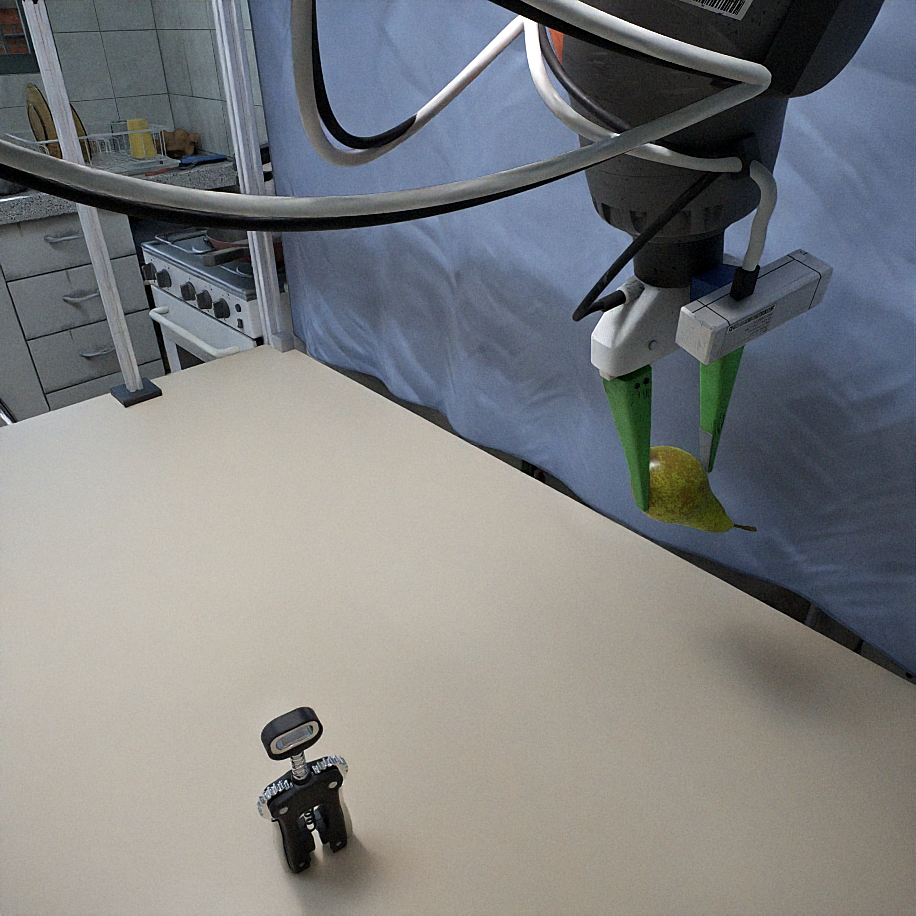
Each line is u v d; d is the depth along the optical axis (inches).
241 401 43.02
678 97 12.36
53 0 85.31
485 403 37.03
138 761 22.31
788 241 22.70
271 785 17.96
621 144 10.64
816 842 20.01
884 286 21.75
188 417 41.35
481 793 21.40
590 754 22.52
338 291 43.82
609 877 19.26
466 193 10.51
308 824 18.97
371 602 28.38
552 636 26.81
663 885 19.07
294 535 32.02
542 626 27.25
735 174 13.21
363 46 34.98
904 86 19.09
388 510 33.60
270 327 48.90
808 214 21.94
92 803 21.09
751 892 18.87
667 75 12.03
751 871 19.35
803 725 23.36
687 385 27.30
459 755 22.51
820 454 25.47
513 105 28.78
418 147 34.40
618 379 17.29
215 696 24.47
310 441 38.99
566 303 31.35
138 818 20.70
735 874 19.29
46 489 35.14
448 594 28.76
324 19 35.37
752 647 26.27
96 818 20.69
